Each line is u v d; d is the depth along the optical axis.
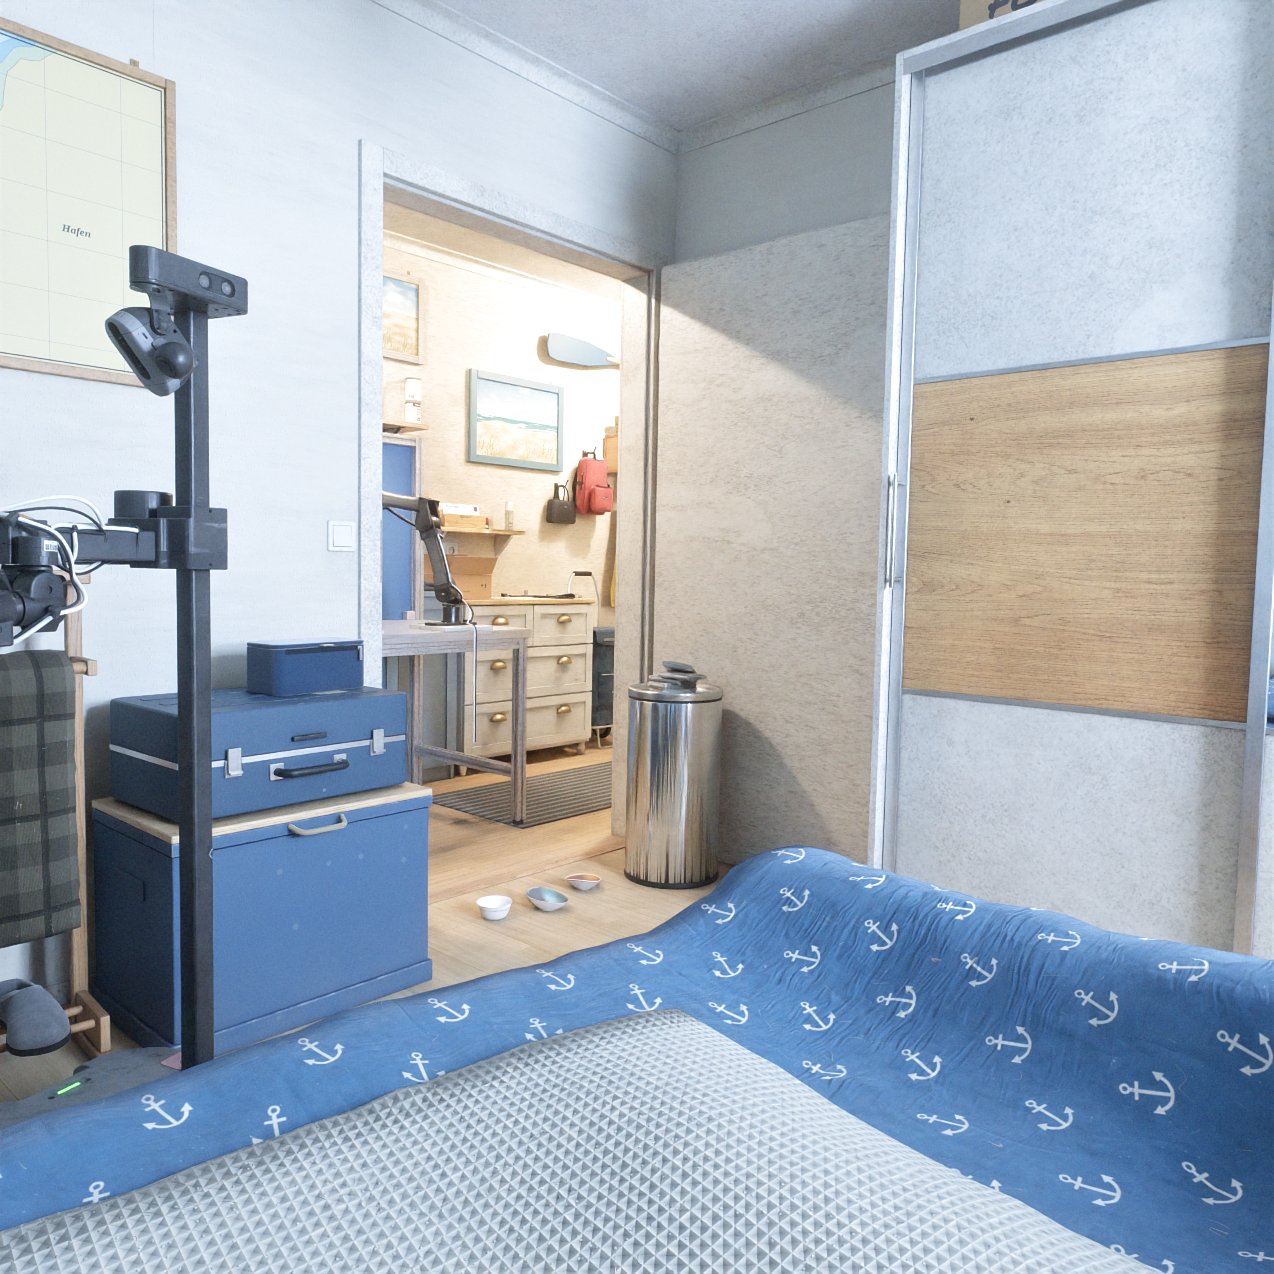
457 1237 0.571
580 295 5.444
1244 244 1.845
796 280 3.026
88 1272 0.520
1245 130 1.838
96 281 2.109
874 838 2.355
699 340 3.284
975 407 2.199
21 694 1.782
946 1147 0.707
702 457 3.293
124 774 2.071
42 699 1.809
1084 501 2.052
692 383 3.310
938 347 2.251
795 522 3.059
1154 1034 0.754
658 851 3.036
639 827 3.068
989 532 2.188
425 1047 0.753
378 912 2.226
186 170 2.245
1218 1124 0.692
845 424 2.931
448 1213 0.587
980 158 2.171
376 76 2.589
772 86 3.085
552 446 5.375
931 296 2.258
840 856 1.123
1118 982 0.796
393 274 4.563
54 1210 0.563
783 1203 0.576
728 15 2.695
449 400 4.865
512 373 5.152
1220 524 1.888
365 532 2.627
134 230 2.159
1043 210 2.086
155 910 1.935
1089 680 2.058
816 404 2.995
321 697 2.198
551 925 2.710
